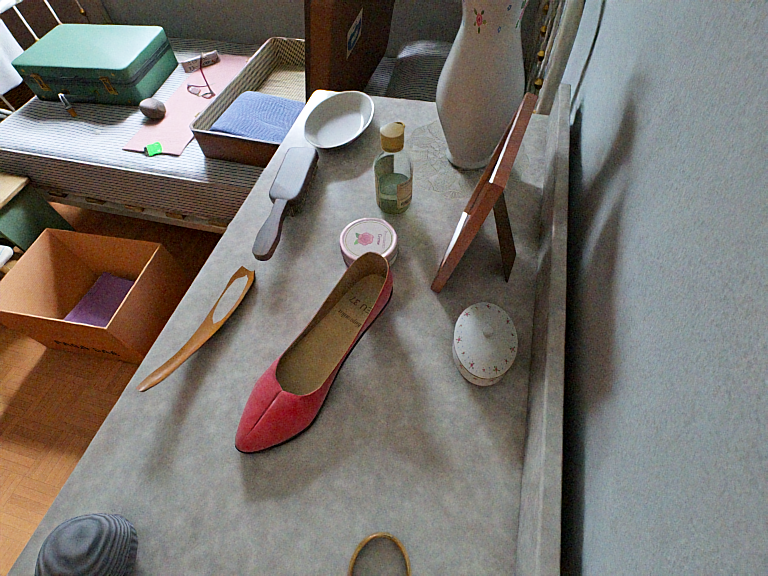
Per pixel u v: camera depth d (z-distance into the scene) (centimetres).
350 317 47.3
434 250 56.2
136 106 149.5
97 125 145.5
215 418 44.4
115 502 40.1
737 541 17.0
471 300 51.4
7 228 139.7
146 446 43.0
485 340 43.2
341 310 47.7
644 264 30.8
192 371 47.6
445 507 38.6
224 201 129.4
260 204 62.9
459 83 52.9
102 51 144.9
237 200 127.3
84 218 188.5
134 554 36.1
